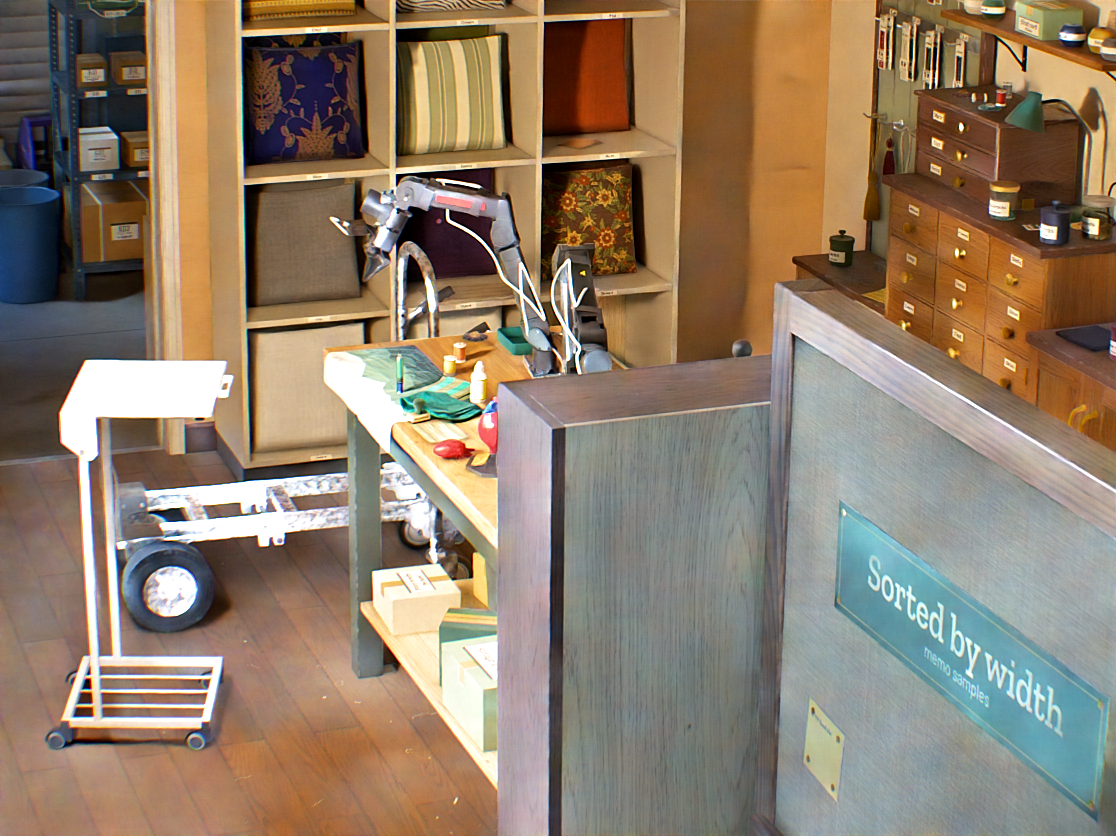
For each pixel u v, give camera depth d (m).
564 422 2.830
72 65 9.853
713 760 3.011
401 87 7.959
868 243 8.571
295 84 7.770
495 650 5.855
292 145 7.794
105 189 10.148
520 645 2.975
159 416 5.871
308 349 7.960
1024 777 2.436
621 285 8.296
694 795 3.013
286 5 7.678
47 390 8.796
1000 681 2.465
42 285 9.847
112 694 6.398
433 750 6.169
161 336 8.136
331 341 8.000
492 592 6.162
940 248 7.430
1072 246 6.894
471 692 5.719
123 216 9.960
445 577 6.434
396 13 7.875
